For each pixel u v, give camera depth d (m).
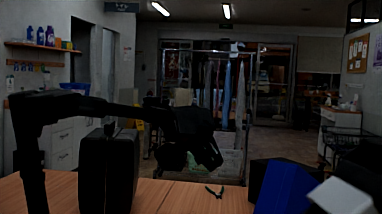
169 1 6.792
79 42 6.137
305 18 7.893
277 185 1.037
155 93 9.719
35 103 0.492
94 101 0.535
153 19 9.283
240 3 6.627
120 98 7.365
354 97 5.186
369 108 4.859
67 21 4.937
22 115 0.498
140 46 9.620
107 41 8.130
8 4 3.677
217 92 3.805
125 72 7.588
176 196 1.473
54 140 3.709
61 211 1.260
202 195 1.502
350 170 0.330
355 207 0.282
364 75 5.134
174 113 0.674
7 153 3.734
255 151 6.185
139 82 9.703
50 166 3.687
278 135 8.022
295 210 1.040
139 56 9.645
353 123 5.132
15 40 3.827
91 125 4.633
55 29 4.633
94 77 5.997
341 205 0.294
